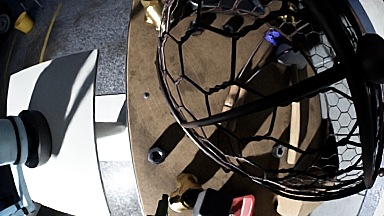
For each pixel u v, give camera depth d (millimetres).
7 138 109
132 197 1026
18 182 133
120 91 1093
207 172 266
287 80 319
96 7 1106
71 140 254
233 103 267
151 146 255
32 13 912
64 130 253
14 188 680
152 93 263
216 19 300
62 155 245
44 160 213
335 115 284
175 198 208
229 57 295
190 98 273
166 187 251
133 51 264
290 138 294
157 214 157
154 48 271
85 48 1064
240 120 285
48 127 239
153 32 274
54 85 255
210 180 265
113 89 1085
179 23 284
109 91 1078
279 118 303
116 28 1126
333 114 293
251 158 283
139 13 273
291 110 312
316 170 314
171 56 275
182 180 233
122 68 1110
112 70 1095
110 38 1111
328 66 291
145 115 258
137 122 255
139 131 254
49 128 242
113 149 1032
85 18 1079
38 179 218
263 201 280
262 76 304
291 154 282
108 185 1003
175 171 257
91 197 248
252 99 294
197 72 280
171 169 256
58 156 243
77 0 1069
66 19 1036
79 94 266
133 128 252
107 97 1059
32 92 238
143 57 266
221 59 291
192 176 245
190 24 271
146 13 232
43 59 965
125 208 1003
